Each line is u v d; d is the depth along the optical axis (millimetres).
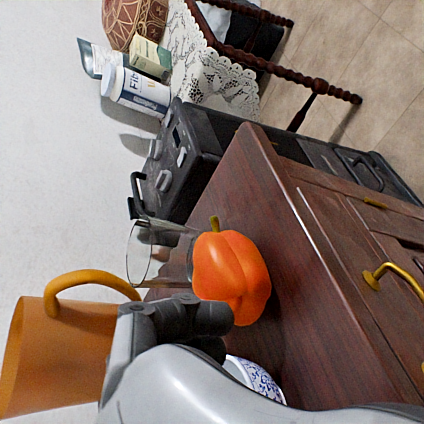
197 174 753
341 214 468
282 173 410
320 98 1518
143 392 95
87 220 856
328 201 474
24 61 1136
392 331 350
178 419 88
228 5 1510
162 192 820
